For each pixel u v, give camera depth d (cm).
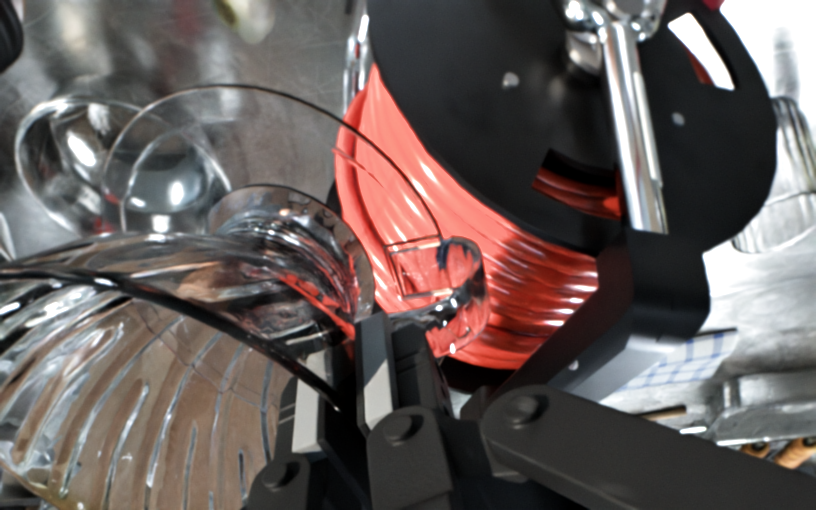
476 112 22.3
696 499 5.8
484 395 31.2
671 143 24.6
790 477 5.5
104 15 37.7
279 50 40.0
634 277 18.9
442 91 22.1
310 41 39.5
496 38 23.6
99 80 38.4
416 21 22.7
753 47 40.3
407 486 7.8
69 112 43.1
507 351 29.3
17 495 449.2
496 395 28.8
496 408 8.0
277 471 9.2
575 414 7.3
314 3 37.2
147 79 41.9
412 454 8.2
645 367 21.5
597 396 23.9
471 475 8.1
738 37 27.8
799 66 41.7
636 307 18.9
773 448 122.5
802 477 5.5
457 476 8.2
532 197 21.8
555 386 23.7
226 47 39.8
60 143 44.7
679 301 19.2
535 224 21.5
